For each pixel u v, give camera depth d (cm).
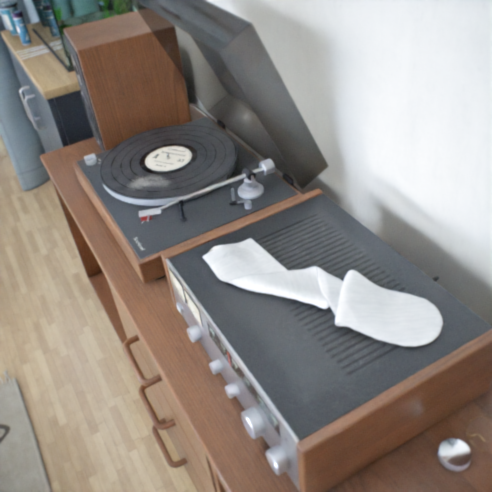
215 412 85.1
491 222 86.3
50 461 151.3
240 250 92.1
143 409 160.9
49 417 162.1
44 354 180.5
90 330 186.5
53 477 147.7
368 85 100.0
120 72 131.7
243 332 79.9
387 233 112.4
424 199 98.3
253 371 74.5
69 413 162.4
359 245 91.5
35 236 229.6
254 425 75.9
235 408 85.3
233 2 132.8
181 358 93.7
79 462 150.2
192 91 179.6
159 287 107.4
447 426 79.5
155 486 143.0
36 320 192.6
